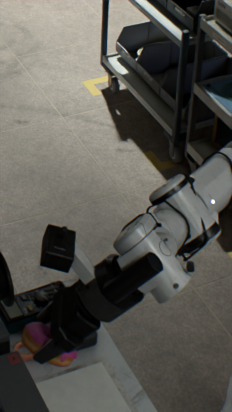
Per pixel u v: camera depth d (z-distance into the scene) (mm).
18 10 5052
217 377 2806
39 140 3973
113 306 1350
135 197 3614
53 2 5127
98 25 4877
